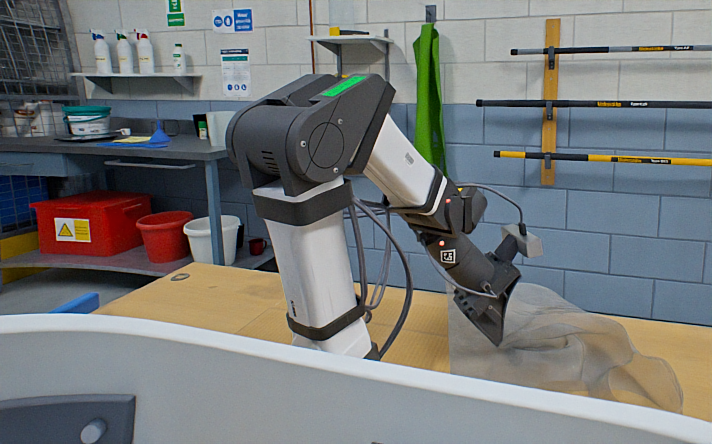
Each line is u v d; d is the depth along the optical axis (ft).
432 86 7.778
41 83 10.240
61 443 0.817
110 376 0.804
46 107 9.568
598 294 7.547
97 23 9.623
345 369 0.676
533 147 7.502
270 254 8.576
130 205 8.748
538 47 7.245
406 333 2.427
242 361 0.724
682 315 7.226
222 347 0.734
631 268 7.339
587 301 7.614
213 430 0.761
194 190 9.561
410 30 7.786
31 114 9.538
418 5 7.684
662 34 6.737
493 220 7.865
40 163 7.895
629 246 7.299
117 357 0.796
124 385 0.799
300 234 1.199
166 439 0.789
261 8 8.510
